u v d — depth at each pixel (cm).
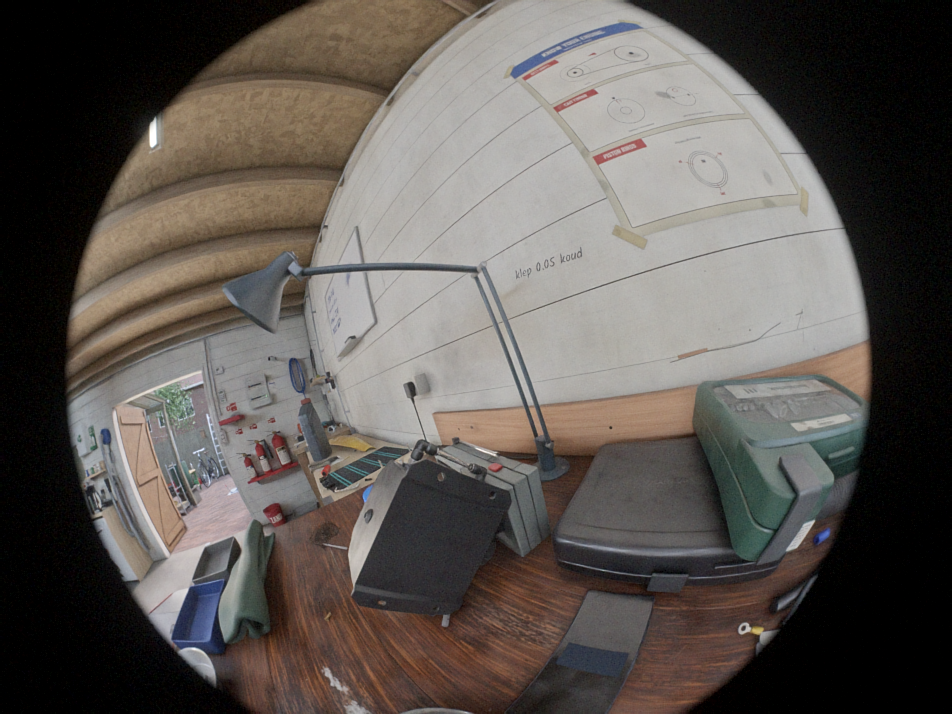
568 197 31.4
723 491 9.5
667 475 18.5
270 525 164.4
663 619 6.4
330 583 20.5
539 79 20.3
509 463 27.1
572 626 10.3
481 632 12.7
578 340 38.9
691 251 20.5
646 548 11.7
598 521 17.8
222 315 150.2
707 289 20.5
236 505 212.6
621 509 17.8
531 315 44.4
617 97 14.2
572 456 42.7
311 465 90.6
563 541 17.5
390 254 73.6
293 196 92.1
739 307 16.9
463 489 18.6
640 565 11.6
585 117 21.0
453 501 18.4
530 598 15.8
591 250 32.4
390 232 70.7
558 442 44.8
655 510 15.1
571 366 41.2
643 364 31.4
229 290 19.0
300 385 237.0
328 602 16.6
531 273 41.6
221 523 150.2
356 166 80.5
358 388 132.7
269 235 106.9
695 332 23.7
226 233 79.4
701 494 12.8
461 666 8.7
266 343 210.6
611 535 15.1
